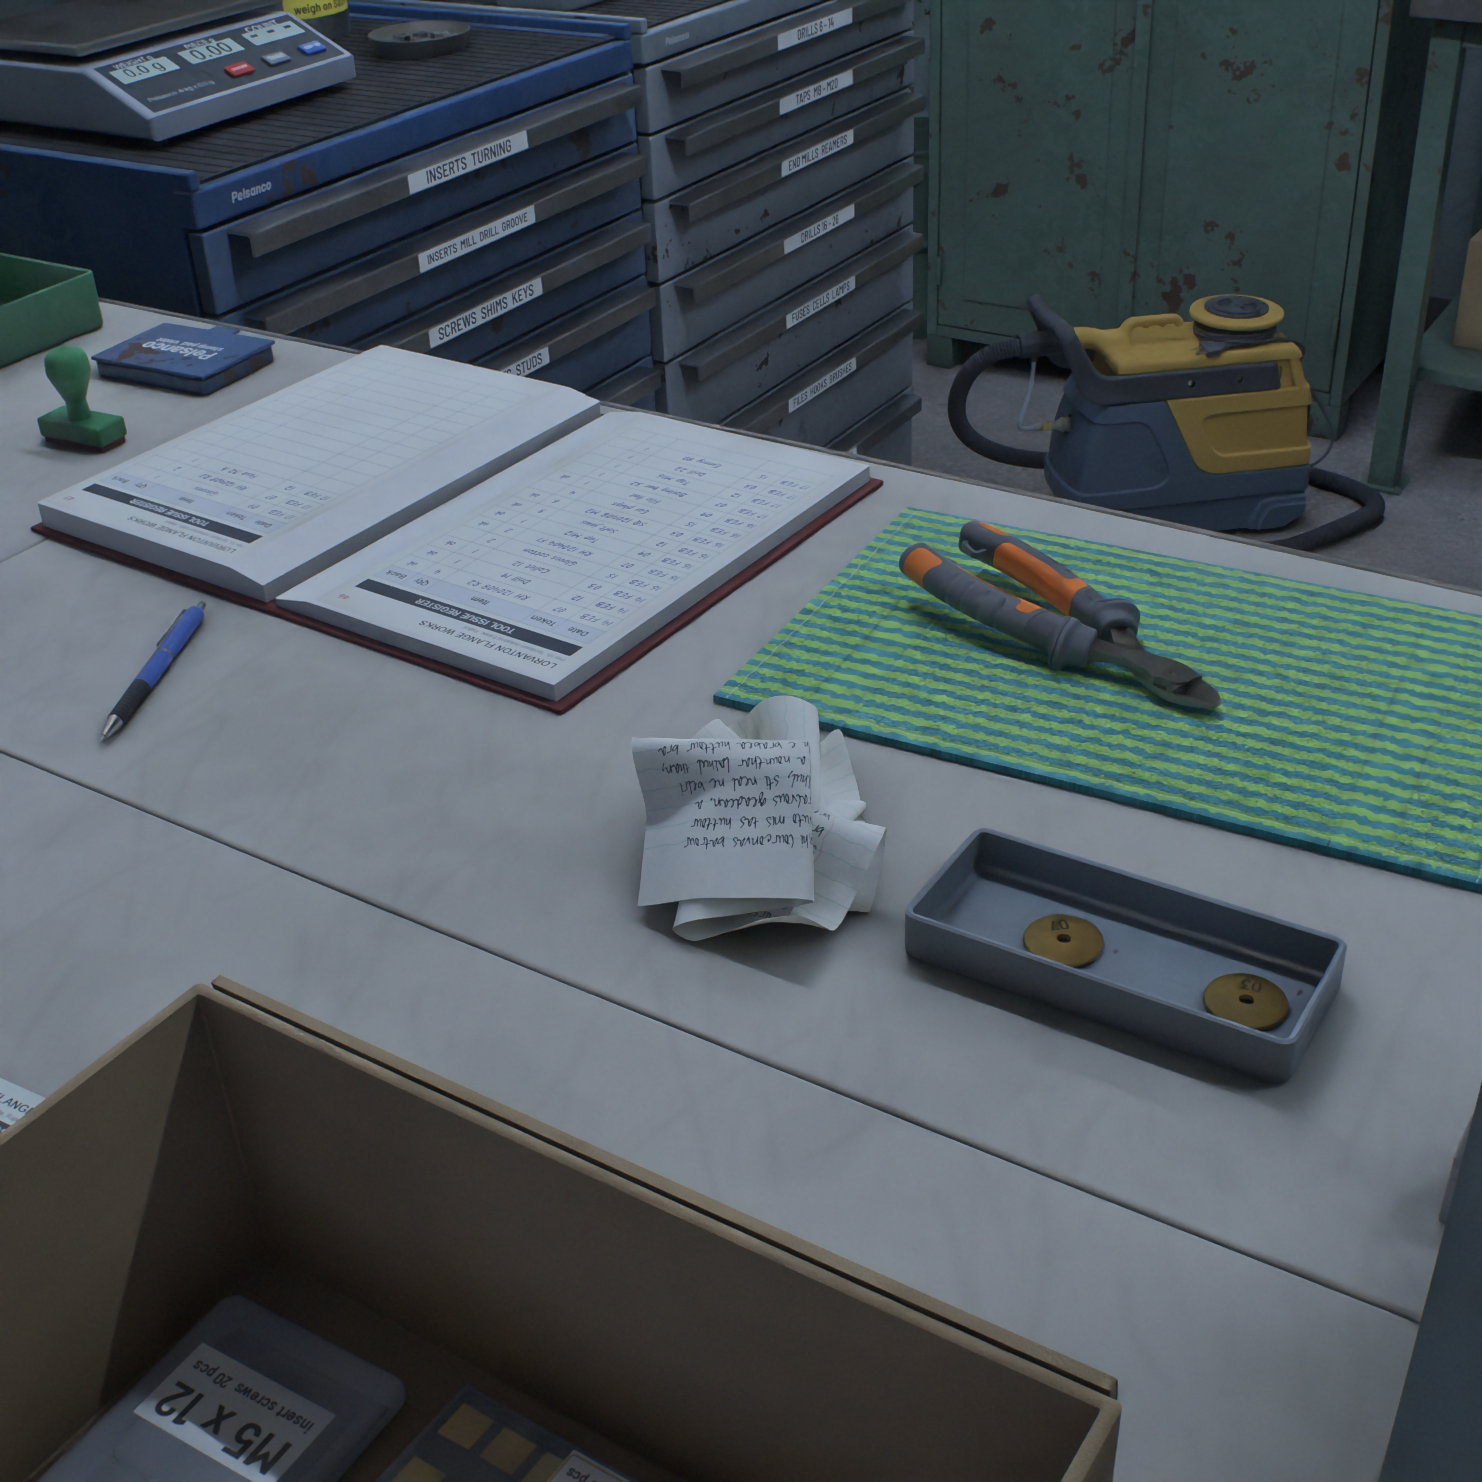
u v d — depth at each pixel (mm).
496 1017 713
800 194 2625
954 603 939
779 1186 632
